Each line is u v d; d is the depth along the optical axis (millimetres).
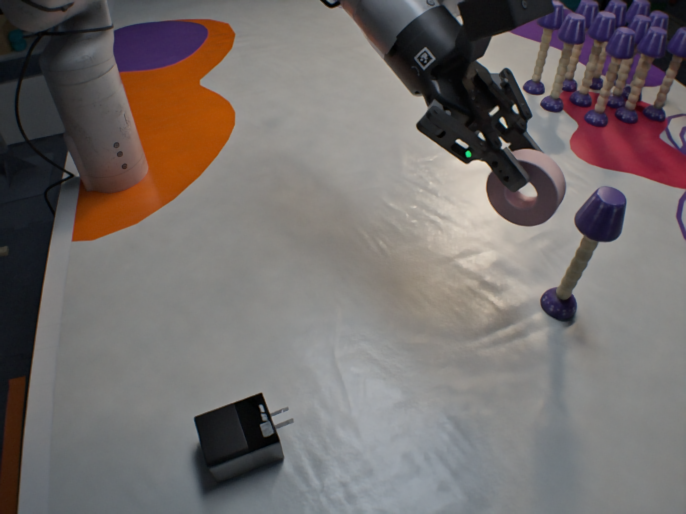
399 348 514
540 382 484
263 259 600
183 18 1145
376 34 435
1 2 483
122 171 673
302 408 468
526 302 555
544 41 821
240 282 575
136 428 451
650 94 903
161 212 660
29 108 2043
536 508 400
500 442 442
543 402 469
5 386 1288
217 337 523
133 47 1035
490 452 436
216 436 401
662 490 404
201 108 846
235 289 568
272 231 634
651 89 918
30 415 458
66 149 2076
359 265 594
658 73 971
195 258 601
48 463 426
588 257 479
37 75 1969
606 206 423
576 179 711
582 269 492
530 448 438
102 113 605
